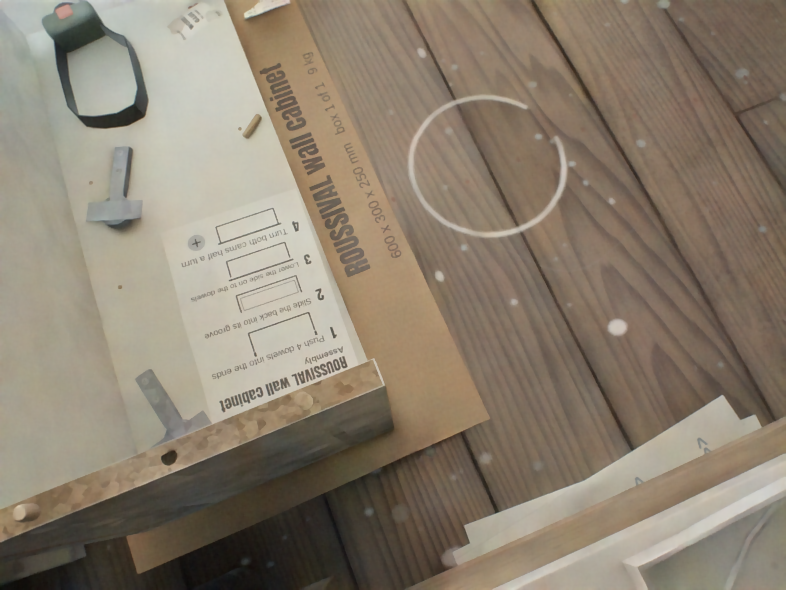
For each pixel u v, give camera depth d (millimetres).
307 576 534
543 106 668
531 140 656
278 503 547
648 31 696
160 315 583
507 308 602
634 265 614
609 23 699
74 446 440
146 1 692
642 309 601
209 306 580
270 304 580
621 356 588
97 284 593
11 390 387
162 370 568
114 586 532
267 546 541
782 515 302
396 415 569
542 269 614
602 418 570
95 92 657
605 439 565
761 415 570
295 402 280
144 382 552
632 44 691
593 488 546
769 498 285
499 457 561
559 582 294
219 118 645
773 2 706
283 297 582
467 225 628
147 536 540
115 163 618
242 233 607
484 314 600
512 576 312
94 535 403
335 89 672
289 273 590
